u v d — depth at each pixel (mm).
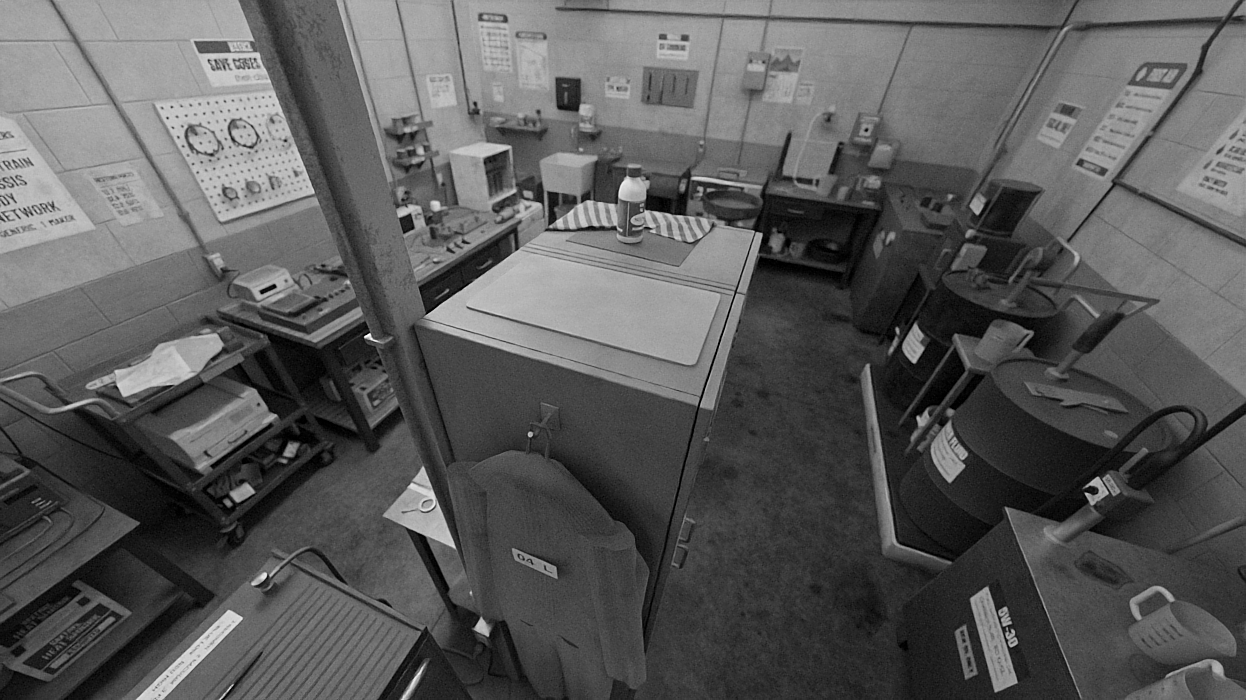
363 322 2304
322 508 2333
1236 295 1607
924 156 4194
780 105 4381
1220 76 1909
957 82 3808
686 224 979
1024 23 3467
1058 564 1314
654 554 764
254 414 2089
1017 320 2290
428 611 1950
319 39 422
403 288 609
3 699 1525
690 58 4430
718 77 4436
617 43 4591
